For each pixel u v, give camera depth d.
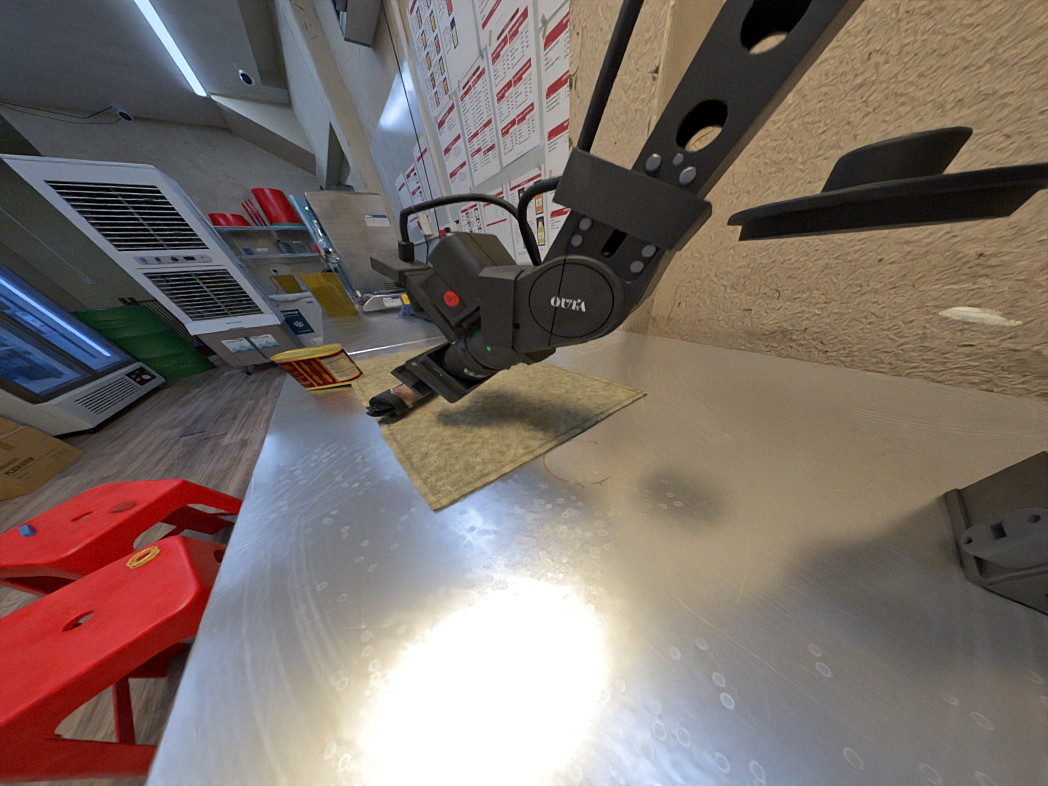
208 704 0.121
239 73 1.945
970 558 0.150
